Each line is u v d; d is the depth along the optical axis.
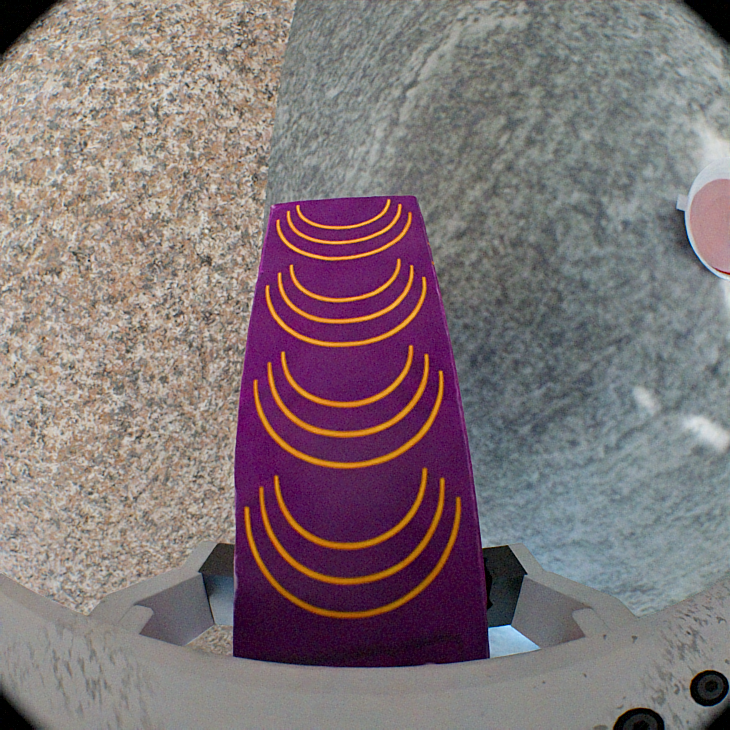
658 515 0.191
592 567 0.232
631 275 0.178
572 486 0.234
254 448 0.086
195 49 0.229
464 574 0.072
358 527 0.077
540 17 0.149
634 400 0.194
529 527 0.264
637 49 0.120
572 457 0.230
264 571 0.071
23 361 0.227
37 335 0.233
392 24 0.218
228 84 0.276
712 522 0.162
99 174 0.227
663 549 0.190
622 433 0.203
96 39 0.152
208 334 0.389
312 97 0.295
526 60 0.171
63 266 0.234
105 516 0.340
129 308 0.302
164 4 0.175
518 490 0.265
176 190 0.293
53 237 0.216
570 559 0.244
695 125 0.119
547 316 0.221
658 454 0.187
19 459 0.240
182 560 0.462
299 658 0.063
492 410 0.265
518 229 0.218
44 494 0.269
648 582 0.199
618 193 0.168
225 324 0.402
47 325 0.238
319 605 0.068
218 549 0.083
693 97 0.111
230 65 0.265
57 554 0.289
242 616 0.067
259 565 0.072
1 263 0.184
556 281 0.211
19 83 0.119
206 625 0.071
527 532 0.266
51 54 0.127
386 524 0.078
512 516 0.273
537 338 0.230
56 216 0.211
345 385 0.094
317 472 0.083
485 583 0.072
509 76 0.183
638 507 0.201
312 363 0.097
